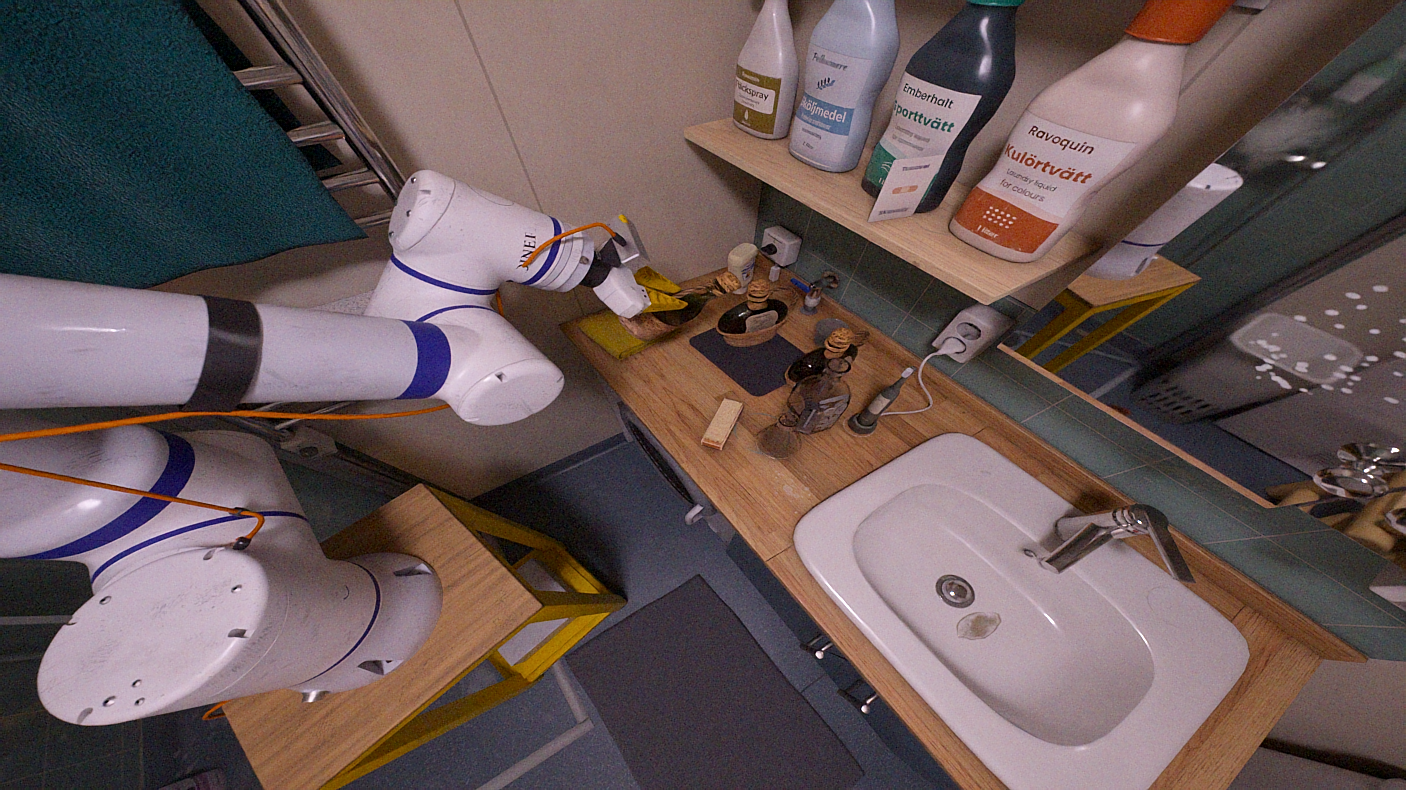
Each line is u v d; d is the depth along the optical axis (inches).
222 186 17.45
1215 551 25.36
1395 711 22.96
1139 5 15.88
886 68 20.05
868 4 18.32
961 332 28.47
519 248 17.48
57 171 15.06
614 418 60.74
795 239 37.30
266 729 21.26
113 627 14.93
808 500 29.00
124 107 14.53
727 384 35.01
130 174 15.59
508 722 47.18
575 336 38.14
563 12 21.14
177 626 14.97
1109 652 25.25
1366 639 21.97
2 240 15.74
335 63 18.70
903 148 20.30
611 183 30.14
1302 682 23.02
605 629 52.77
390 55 19.35
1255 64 14.69
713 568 57.28
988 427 32.74
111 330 8.91
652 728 46.78
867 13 18.50
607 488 64.07
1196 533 25.62
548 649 46.79
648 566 57.34
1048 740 21.30
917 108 18.69
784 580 25.88
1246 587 24.69
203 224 17.89
